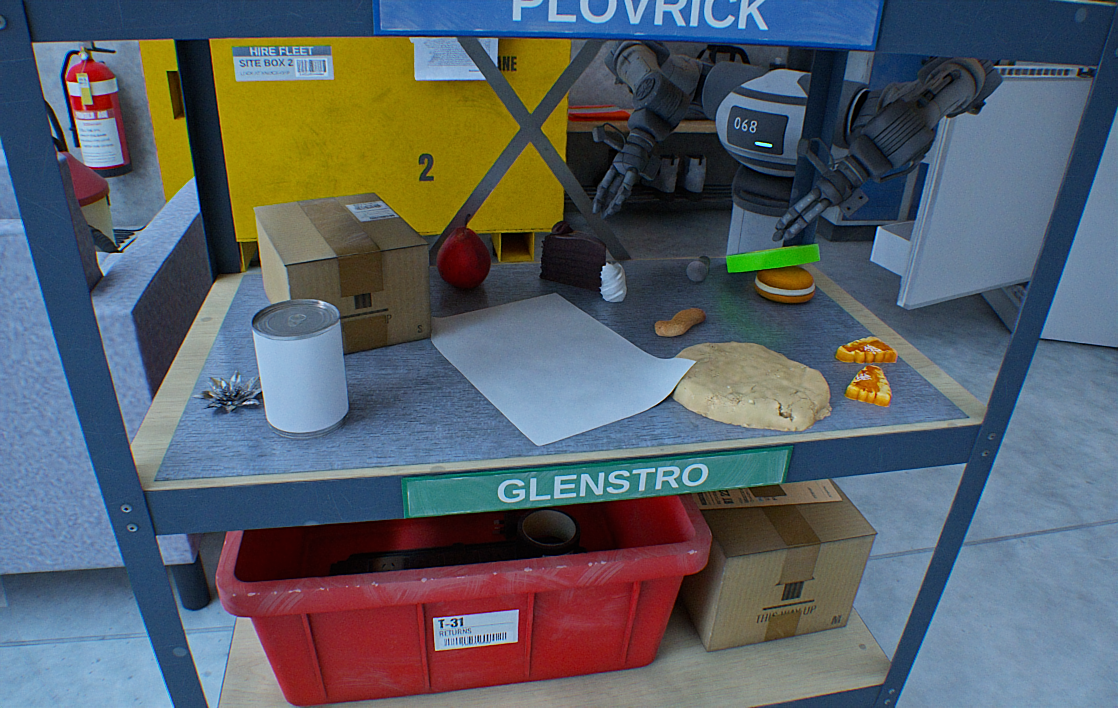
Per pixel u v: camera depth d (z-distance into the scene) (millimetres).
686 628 1066
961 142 1794
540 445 724
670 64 1282
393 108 2015
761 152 1291
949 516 847
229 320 934
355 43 1921
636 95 1060
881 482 1647
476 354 881
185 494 650
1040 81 1840
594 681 981
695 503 941
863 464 783
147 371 992
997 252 2070
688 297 1051
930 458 799
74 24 470
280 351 671
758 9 546
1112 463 1732
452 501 702
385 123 2030
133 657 1154
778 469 759
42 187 511
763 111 1262
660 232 3066
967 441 798
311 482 668
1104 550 1459
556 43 2015
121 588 1281
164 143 1942
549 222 2248
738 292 1074
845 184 865
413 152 2080
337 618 841
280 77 1924
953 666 1203
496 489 705
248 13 488
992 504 1585
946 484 1645
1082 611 1312
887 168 855
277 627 833
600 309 1004
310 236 865
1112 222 2126
